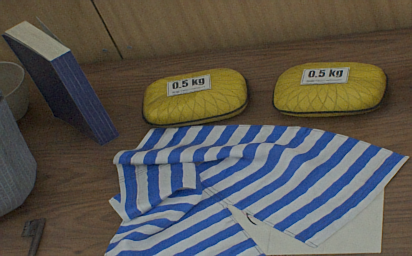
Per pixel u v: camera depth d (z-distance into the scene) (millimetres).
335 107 1189
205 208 1145
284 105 1210
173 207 1137
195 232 1120
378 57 1282
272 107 1257
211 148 1188
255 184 1156
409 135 1161
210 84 1248
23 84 1318
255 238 1095
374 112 1205
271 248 1078
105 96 1357
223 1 1312
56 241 1166
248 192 1148
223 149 1177
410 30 1309
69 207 1205
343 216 1086
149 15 1345
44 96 1315
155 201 1145
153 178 1189
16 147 1156
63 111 1301
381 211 1081
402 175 1115
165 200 1160
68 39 1397
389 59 1274
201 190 1145
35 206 1221
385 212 1080
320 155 1166
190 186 1142
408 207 1077
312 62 1306
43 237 1176
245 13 1326
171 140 1251
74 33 1386
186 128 1262
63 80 1181
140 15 1346
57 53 1162
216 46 1382
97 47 1405
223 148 1180
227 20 1340
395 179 1113
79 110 1224
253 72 1320
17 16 1368
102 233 1158
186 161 1191
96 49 1408
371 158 1143
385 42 1302
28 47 1192
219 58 1361
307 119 1224
